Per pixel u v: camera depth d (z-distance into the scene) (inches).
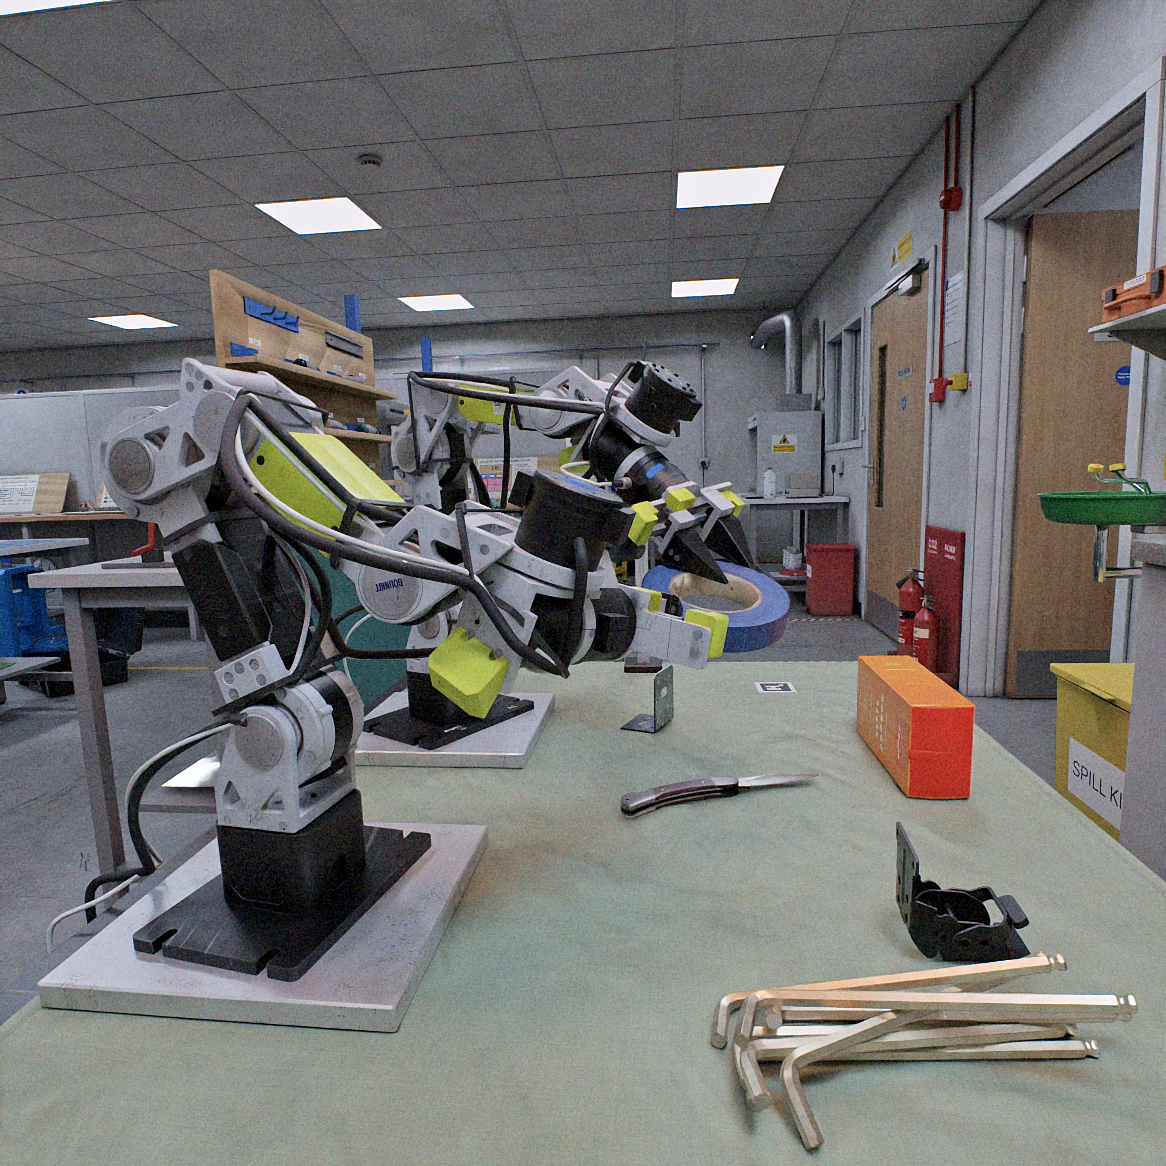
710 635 19.37
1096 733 62.00
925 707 27.55
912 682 30.46
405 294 256.54
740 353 300.08
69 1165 13.76
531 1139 14.17
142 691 150.73
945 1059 15.63
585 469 32.00
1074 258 117.92
